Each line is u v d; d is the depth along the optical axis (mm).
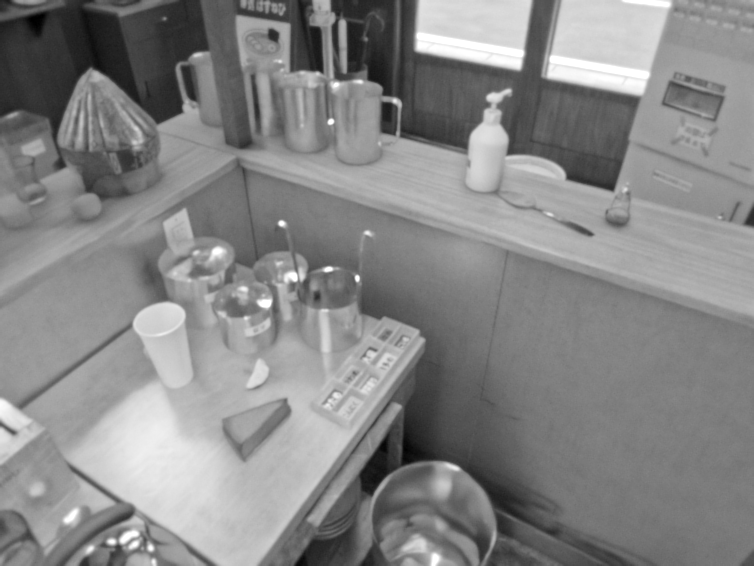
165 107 3690
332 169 1329
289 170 1325
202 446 1035
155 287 1314
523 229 1138
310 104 1318
